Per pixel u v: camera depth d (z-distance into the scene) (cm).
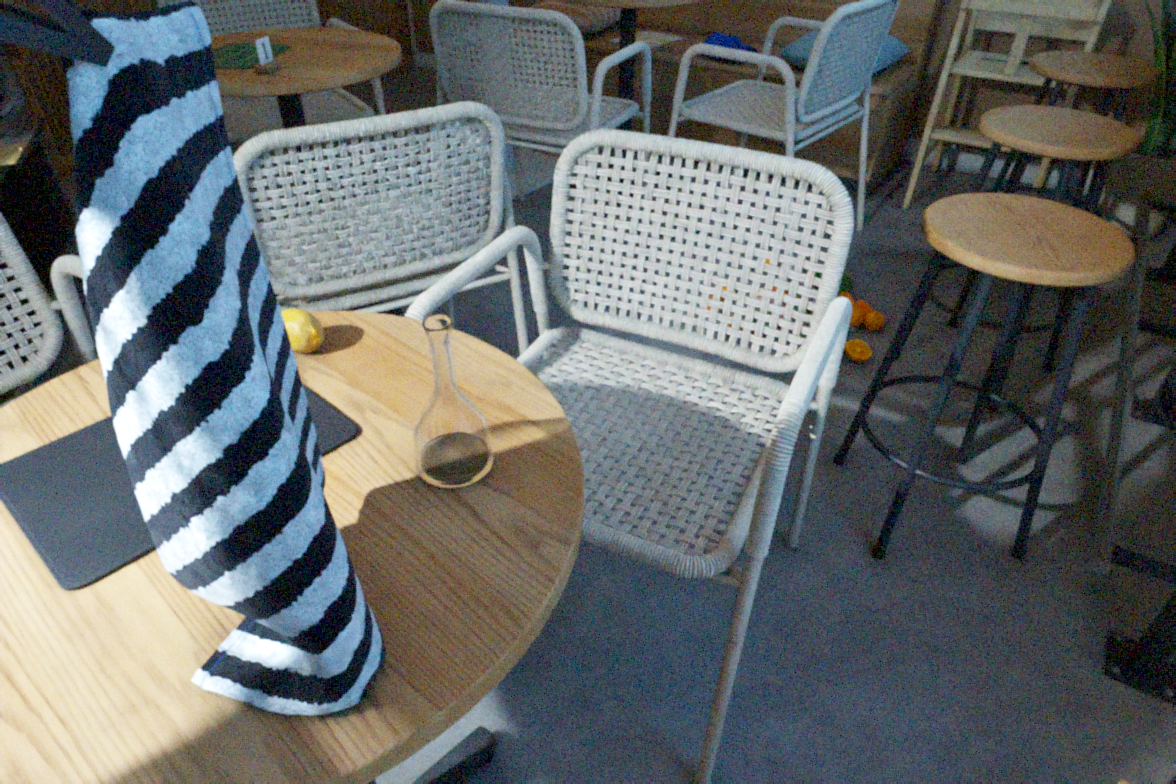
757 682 135.3
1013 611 147.7
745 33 339.6
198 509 44.0
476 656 53.8
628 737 127.1
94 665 53.1
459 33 221.7
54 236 244.5
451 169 145.5
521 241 128.9
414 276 163.2
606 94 345.1
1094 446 186.9
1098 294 247.2
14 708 50.5
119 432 44.9
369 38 205.5
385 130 131.5
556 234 135.0
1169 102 259.9
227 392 40.8
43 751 48.2
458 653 53.9
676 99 248.2
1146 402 200.2
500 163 150.0
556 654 139.7
